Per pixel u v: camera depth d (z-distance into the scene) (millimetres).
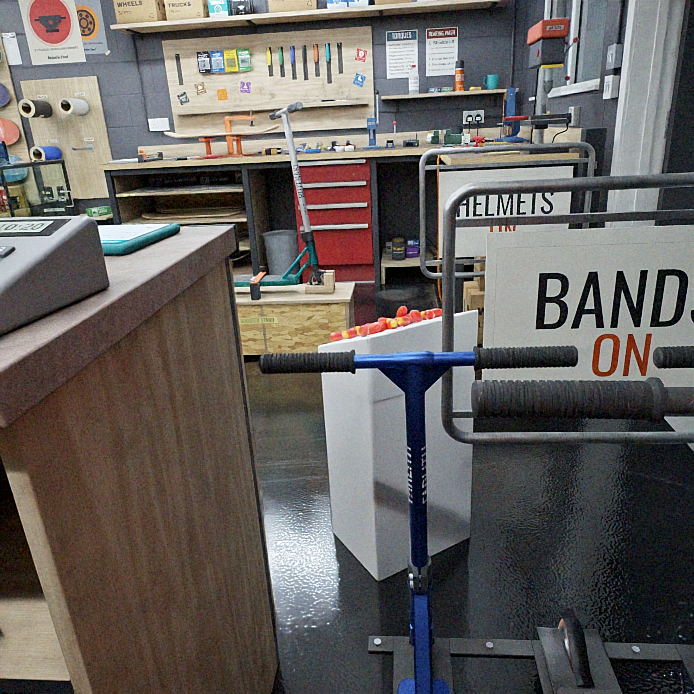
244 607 990
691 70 2124
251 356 2930
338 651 1258
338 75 4192
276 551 1567
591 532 1573
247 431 1029
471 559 1500
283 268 4184
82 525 501
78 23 4229
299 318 2802
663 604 1332
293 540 1605
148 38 4229
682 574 1415
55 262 505
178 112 4304
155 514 647
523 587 1402
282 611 1371
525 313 1135
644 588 1380
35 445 439
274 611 1207
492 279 1116
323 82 4217
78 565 494
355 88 4214
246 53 4162
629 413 462
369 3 3918
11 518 733
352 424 1363
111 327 537
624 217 1052
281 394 2492
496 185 1046
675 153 2230
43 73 4376
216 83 4278
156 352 657
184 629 724
